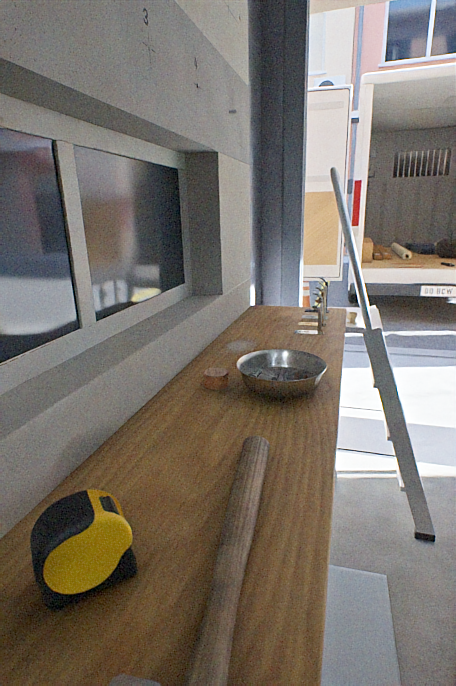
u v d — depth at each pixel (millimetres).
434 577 1334
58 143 537
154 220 821
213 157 919
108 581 320
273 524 387
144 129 659
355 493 1739
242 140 1097
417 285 4109
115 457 502
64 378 517
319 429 553
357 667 1076
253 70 1626
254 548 360
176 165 894
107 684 259
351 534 1520
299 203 1757
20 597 320
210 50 828
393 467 1906
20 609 310
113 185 674
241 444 522
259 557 350
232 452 505
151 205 805
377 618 1204
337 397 646
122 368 574
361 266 4430
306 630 288
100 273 654
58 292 562
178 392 681
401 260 4842
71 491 442
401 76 3682
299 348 882
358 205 4093
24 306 504
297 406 620
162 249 864
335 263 4232
